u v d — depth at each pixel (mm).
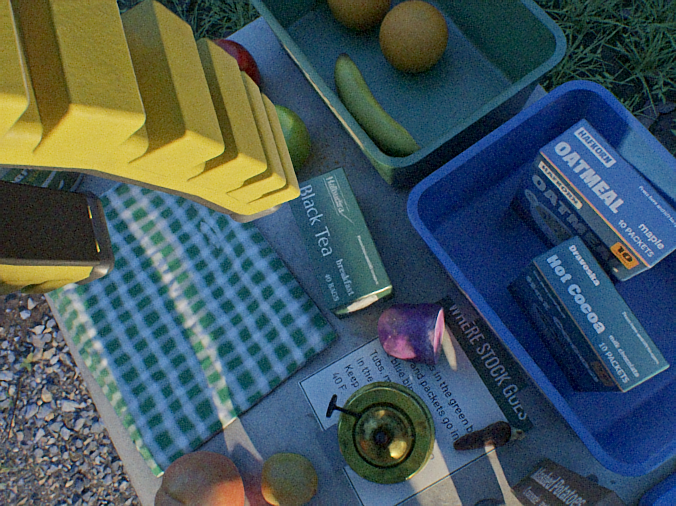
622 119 482
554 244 542
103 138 70
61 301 626
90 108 64
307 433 558
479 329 559
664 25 1294
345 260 520
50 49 65
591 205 433
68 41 64
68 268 130
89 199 140
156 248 626
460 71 630
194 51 87
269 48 679
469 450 532
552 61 504
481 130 570
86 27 67
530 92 557
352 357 569
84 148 71
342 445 512
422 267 584
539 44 538
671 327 531
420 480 531
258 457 559
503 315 555
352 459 507
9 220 116
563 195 460
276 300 575
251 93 107
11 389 1403
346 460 508
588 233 463
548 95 496
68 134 66
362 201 612
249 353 581
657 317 535
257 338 581
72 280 137
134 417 579
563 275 436
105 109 65
